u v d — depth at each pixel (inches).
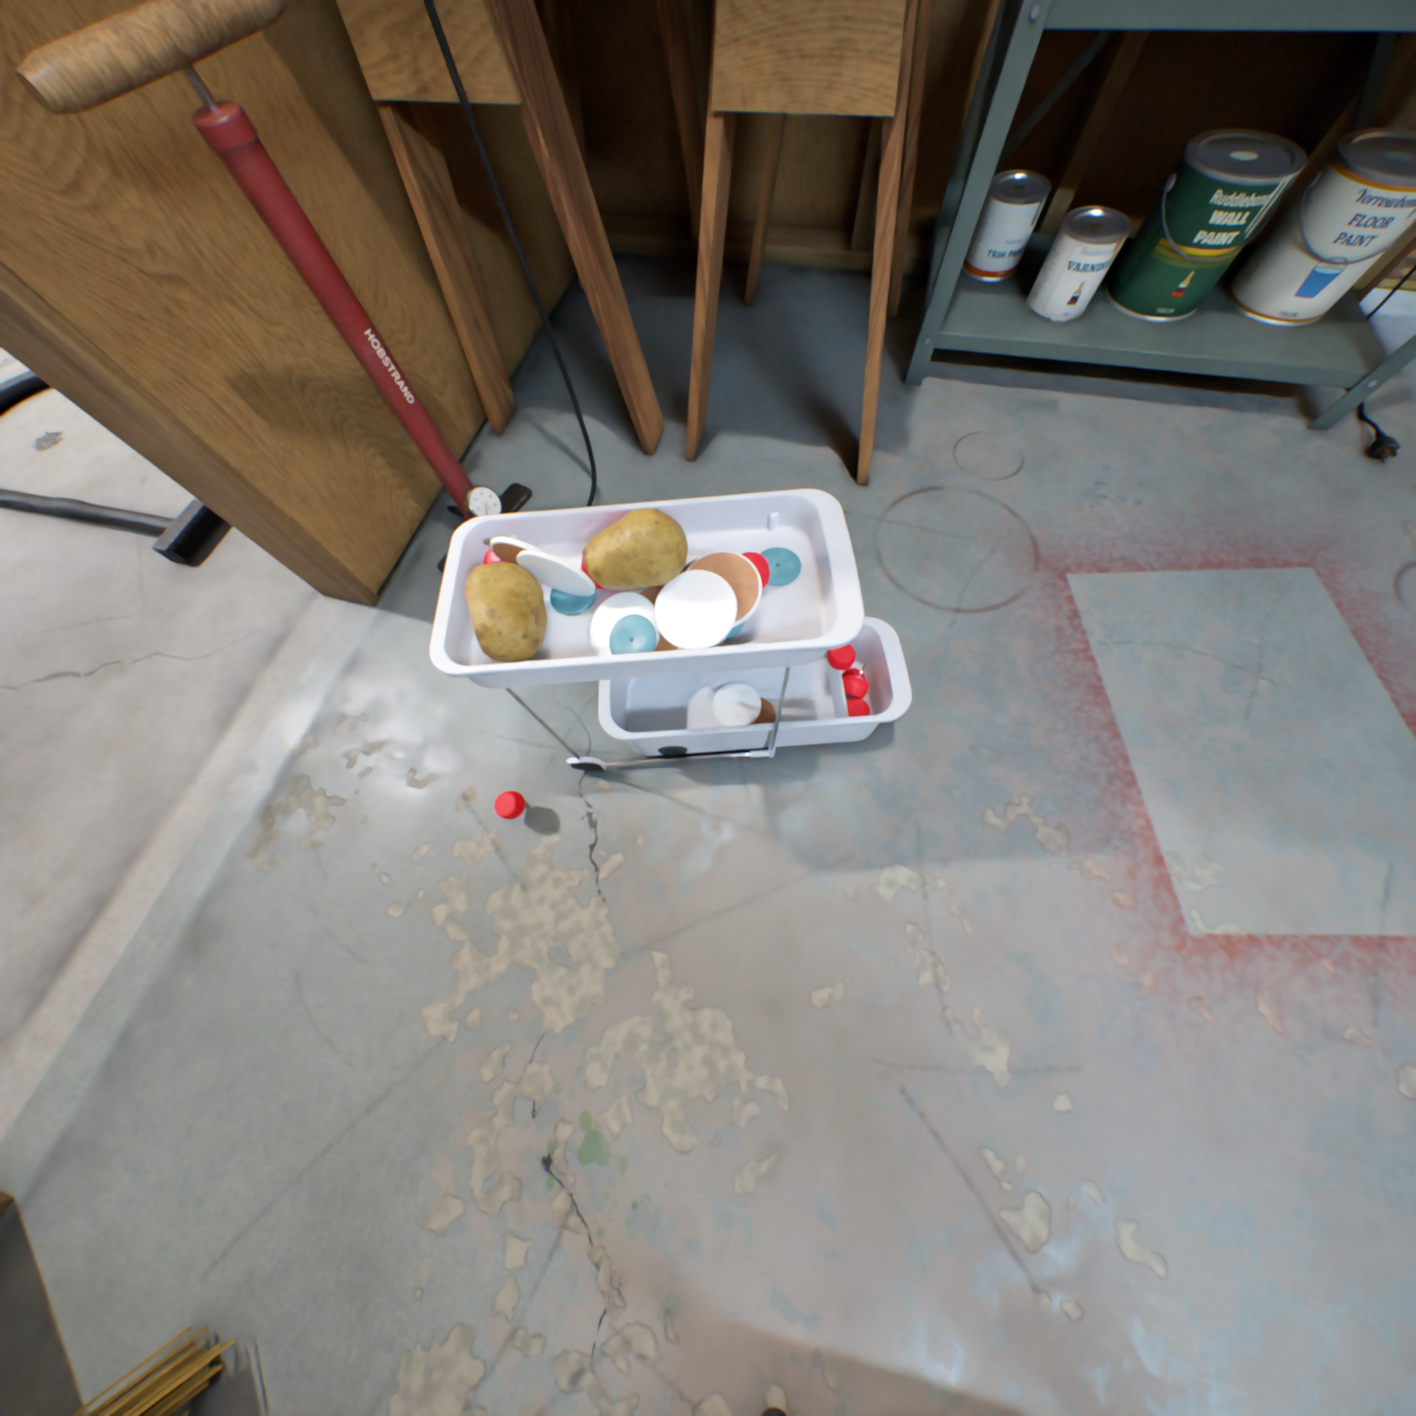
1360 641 29.14
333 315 22.56
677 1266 19.89
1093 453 36.13
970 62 37.02
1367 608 29.98
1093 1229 19.69
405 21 20.54
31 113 16.55
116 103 18.27
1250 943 23.28
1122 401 38.11
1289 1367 17.97
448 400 36.33
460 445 38.40
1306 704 27.79
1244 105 35.76
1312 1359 18.01
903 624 31.22
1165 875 24.68
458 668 16.63
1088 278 33.67
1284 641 29.39
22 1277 20.81
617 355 31.70
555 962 24.50
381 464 32.06
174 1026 24.29
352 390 29.17
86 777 29.93
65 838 28.46
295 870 27.03
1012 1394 18.05
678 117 35.69
